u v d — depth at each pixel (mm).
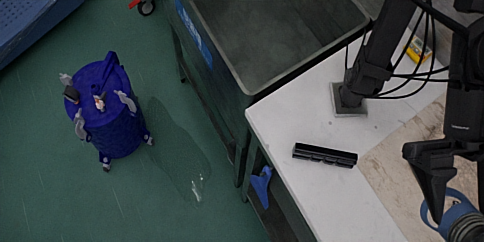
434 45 561
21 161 1624
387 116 820
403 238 698
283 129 799
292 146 781
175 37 1506
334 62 885
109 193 1567
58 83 1815
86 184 1583
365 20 957
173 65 1878
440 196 359
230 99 980
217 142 1687
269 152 780
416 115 820
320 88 850
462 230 348
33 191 1563
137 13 2035
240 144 1112
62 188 1572
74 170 1610
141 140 1596
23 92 1787
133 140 1530
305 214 722
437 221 376
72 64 1869
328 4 1088
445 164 337
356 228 705
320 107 826
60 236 1481
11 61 1869
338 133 797
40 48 1911
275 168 790
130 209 1538
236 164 1333
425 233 701
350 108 809
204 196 1571
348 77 730
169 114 1747
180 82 1832
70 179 1591
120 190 1574
